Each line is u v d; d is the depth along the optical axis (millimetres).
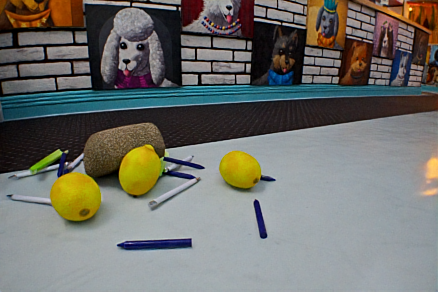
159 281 263
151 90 1394
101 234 336
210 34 1479
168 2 1301
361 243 326
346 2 1949
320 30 1890
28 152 644
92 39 1154
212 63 1549
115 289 249
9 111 1059
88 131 871
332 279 267
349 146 764
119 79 1278
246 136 844
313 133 913
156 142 515
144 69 1328
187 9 1341
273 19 1676
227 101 1660
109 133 465
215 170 563
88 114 1192
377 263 287
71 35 1119
